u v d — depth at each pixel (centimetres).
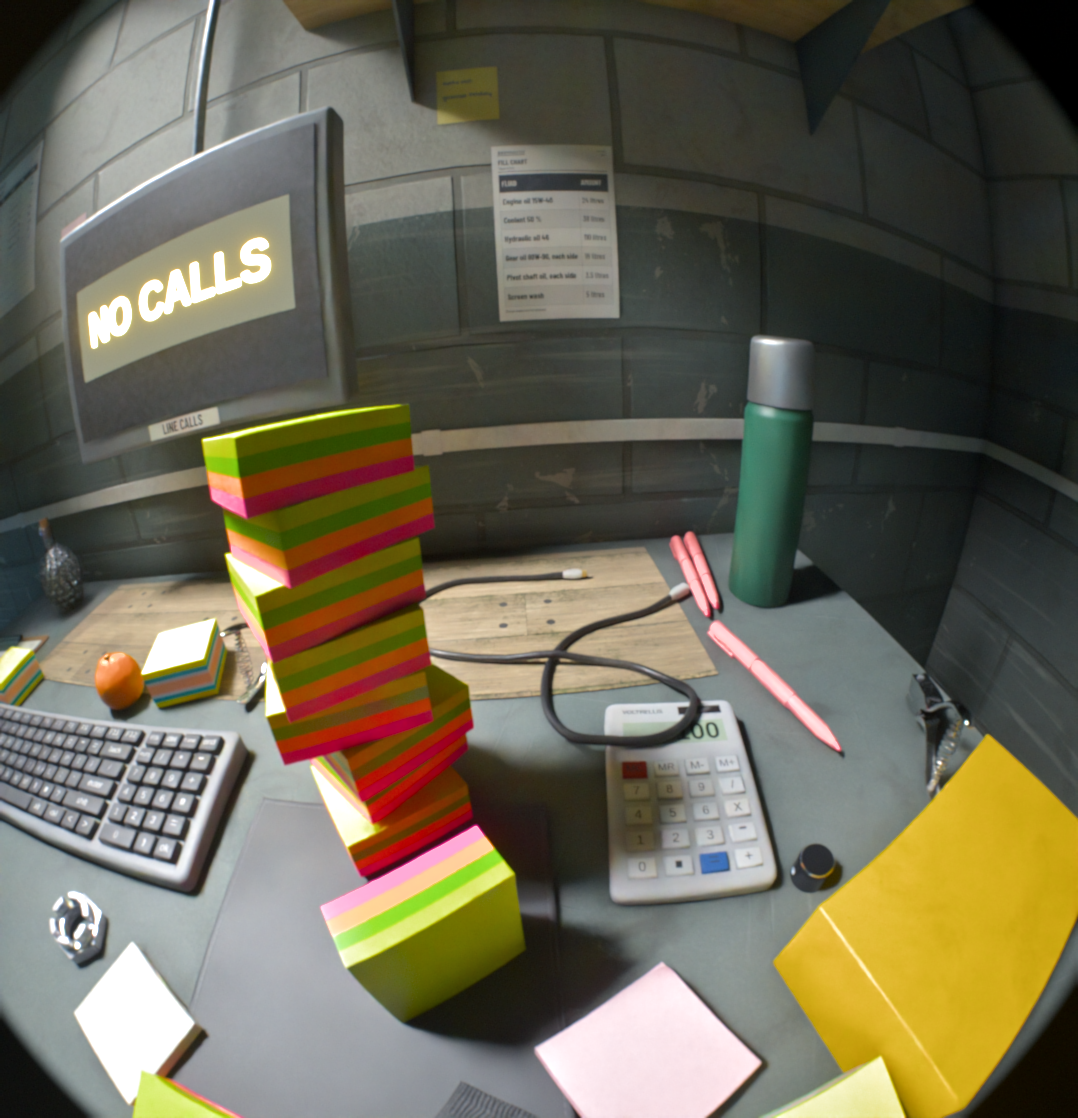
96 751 26.2
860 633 40.6
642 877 21.8
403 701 21.8
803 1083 10.3
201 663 36.1
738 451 59.8
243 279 38.8
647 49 37.6
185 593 56.1
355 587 19.5
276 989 15.9
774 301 51.6
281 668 17.5
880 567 68.7
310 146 33.9
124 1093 6.2
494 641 44.9
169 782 25.3
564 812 27.8
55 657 40.6
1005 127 27.0
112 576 61.8
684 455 59.8
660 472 60.6
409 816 23.8
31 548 58.0
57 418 49.7
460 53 37.6
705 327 53.2
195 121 34.0
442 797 25.2
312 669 18.5
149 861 20.1
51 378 46.8
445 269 49.4
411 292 50.2
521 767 31.4
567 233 48.2
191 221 35.1
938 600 73.2
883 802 23.5
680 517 63.2
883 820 22.3
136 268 35.8
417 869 16.1
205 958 16.2
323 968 17.6
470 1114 11.2
